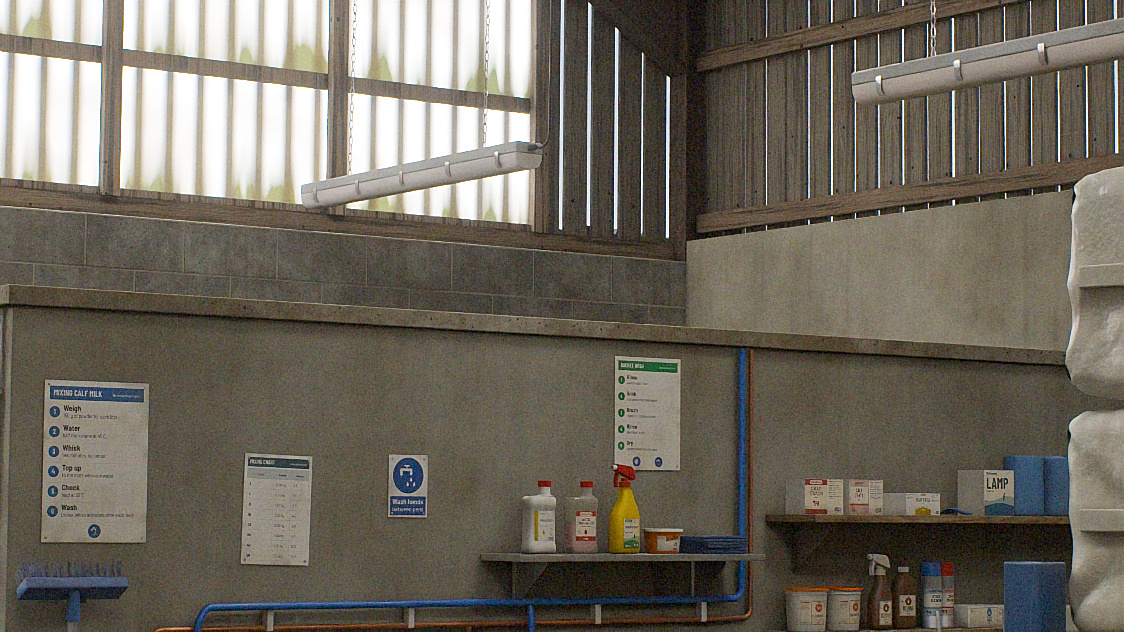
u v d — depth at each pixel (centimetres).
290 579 690.3
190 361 676.7
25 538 646.4
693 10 1245.4
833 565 804.2
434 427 720.3
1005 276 1047.7
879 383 820.3
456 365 725.9
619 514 740.7
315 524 695.9
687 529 771.0
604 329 754.8
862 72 722.4
